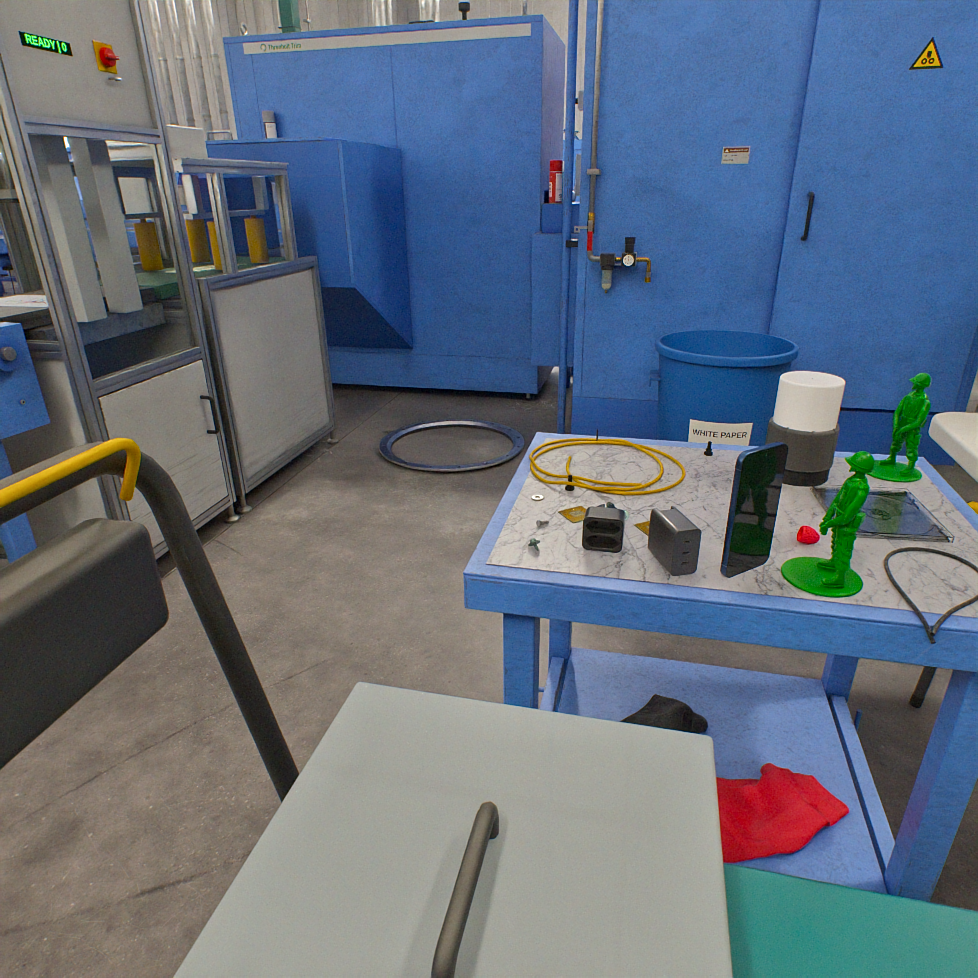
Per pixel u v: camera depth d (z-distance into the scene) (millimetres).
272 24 10129
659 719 1101
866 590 714
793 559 768
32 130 1684
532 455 1086
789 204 2615
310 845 499
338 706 1708
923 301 2642
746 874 664
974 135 2397
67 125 1780
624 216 2788
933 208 2512
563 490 961
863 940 604
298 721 1662
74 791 1477
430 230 3778
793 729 1117
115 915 1222
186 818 1409
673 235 2774
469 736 596
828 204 2584
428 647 1923
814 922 620
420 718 617
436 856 489
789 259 2691
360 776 557
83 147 1947
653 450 1094
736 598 706
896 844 847
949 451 1335
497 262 3763
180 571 628
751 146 2585
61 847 1351
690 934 436
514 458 3255
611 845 495
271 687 1777
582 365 3080
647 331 2952
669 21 2487
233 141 3083
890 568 754
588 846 495
